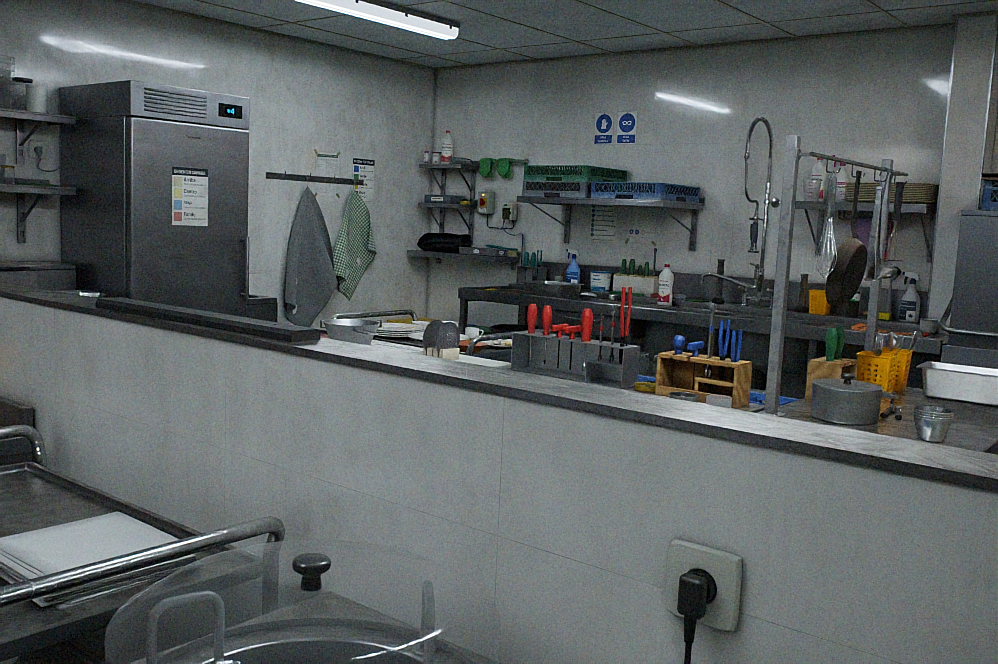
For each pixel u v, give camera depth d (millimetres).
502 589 1234
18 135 4877
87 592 1311
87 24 5106
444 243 7013
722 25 5228
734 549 1021
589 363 3035
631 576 1106
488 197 6894
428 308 7443
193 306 4980
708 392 2843
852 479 935
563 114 6513
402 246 7165
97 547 1411
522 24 5440
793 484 974
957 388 2973
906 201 4845
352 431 1399
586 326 3047
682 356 2804
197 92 4862
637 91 6135
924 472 888
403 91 6992
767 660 1005
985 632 867
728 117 5750
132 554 1247
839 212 5194
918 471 891
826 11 4786
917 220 5104
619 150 6250
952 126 4781
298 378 1470
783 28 5234
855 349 5359
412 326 4318
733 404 2706
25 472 1901
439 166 6976
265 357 1520
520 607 1216
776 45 5532
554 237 6629
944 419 2359
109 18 5197
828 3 4617
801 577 975
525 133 6730
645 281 6037
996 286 4225
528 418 1188
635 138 6166
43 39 4935
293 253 6270
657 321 5318
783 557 986
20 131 4893
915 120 5077
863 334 4600
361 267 6857
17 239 4943
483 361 3372
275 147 6155
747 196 5276
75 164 4963
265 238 6174
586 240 6462
